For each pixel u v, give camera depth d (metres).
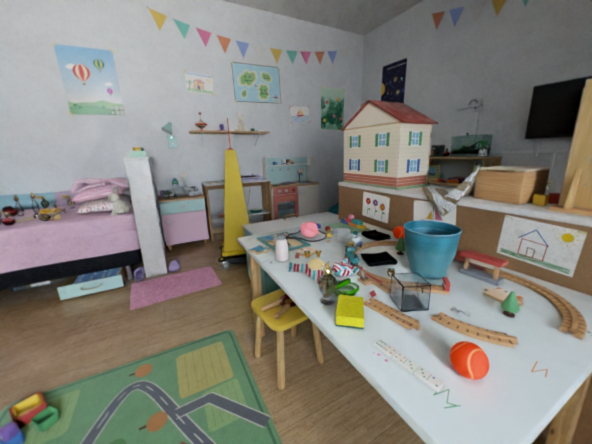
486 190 1.045
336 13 3.238
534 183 0.960
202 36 2.860
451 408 0.438
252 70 3.200
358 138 1.583
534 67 2.231
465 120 2.782
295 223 2.032
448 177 3.001
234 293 1.913
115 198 2.030
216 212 3.337
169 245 2.785
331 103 3.830
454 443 0.386
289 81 3.457
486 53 2.527
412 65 3.240
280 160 3.587
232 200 2.287
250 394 1.104
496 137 2.551
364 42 3.879
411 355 0.552
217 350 1.356
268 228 1.917
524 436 0.393
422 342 0.589
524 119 2.340
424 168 1.457
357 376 1.184
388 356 0.549
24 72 2.282
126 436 0.951
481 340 0.589
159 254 2.203
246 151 3.366
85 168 2.615
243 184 3.384
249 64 3.170
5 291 2.026
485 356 0.477
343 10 3.173
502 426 0.408
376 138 1.455
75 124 2.512
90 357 1.336
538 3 2.154
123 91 2.639
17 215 2.121
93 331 1.535
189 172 3.088
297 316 1.124
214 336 1.461
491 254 0.989
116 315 1.684
